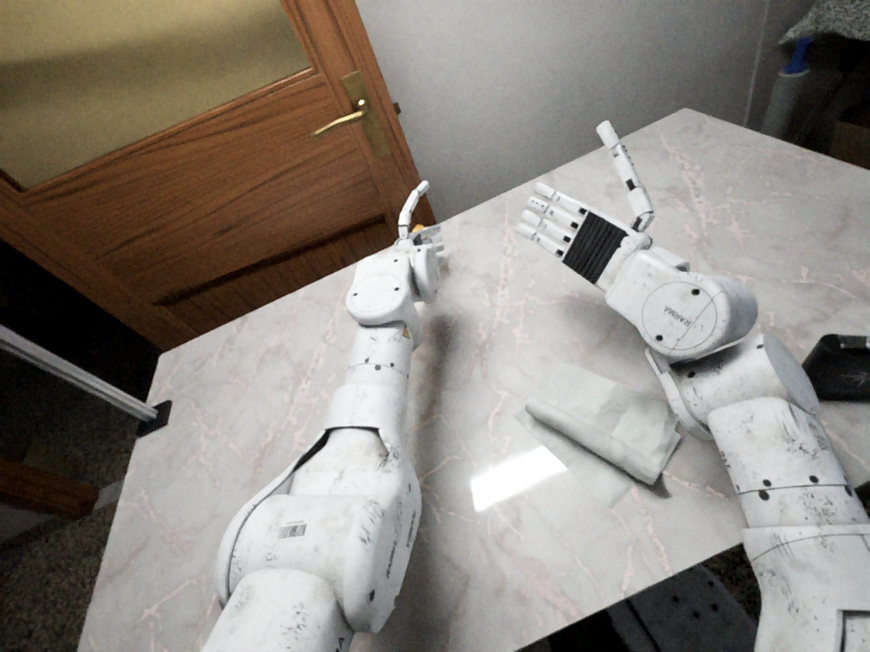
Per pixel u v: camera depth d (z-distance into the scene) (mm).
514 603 412
